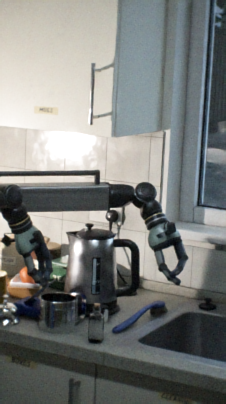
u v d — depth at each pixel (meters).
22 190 2.466
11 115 2.740
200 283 2.857
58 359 2.445
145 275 2.944
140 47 2.674
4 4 2.703
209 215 2.926
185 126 2.926
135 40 2.642
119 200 2.533
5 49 2.721
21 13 2.680
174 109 2.853
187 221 2.965
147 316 2.662
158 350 2.371
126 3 2.569
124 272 2.978
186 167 2.942
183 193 2.958
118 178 2.945
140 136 2.890
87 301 2.627
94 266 2.617
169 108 2.839
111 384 2.377
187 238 2.838
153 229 2.529
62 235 3.071
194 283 2.867
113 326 2.557
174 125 2.868
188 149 2.931
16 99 2.725
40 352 2.469
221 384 2.207
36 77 2.683
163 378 2.279
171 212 2.928
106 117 2.592
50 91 2.667
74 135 3.001
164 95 2.842
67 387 2.443
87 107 2.617
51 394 2.470
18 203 2.376
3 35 2.718
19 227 2.392
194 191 2.941
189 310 2.732
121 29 2.563
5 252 3.015
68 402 2.395
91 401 2.413
